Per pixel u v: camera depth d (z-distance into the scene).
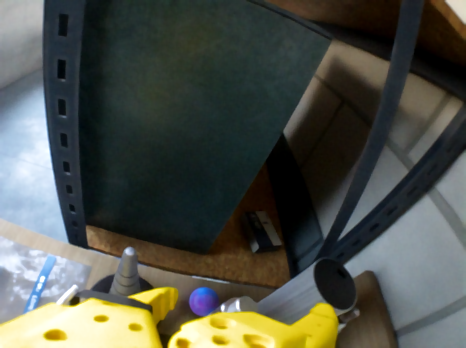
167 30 0.182
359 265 0.315
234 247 0.452
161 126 0.248
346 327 0.265
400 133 0.295
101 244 0.369
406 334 0.193
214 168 0.282
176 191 0.312
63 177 0.249
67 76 0.169
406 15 0.114
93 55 0.198
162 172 0.292
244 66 0.199
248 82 0.209
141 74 0.211
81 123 0.250
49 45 0.151
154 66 0.205
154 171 0.292
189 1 0.164
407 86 0.287
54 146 0.219
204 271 0.394
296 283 0.188
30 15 1.896
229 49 0.190
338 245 0.352
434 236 0.204
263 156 0.265
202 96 0.223
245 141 0.253
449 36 0.127
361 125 0.391
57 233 1.139
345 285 0.169
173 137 0.257
